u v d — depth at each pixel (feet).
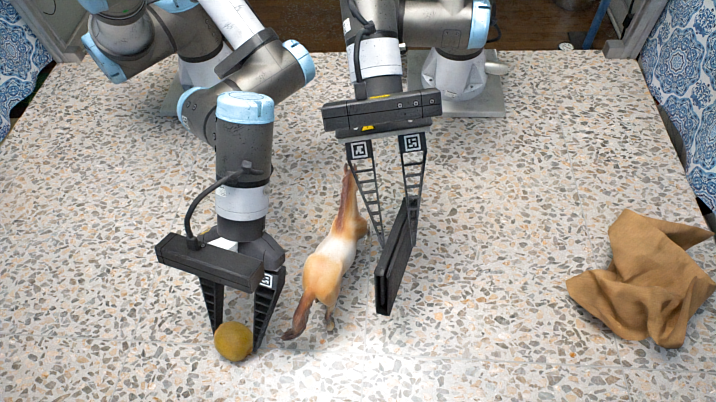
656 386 1.848
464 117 2.763
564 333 1.993
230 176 1.574
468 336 2.013
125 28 2.065
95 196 2.609
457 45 1.927
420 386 1.909
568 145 2.586
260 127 1.573
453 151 2.618
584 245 2.226
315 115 2.859
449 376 1.924
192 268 1.620
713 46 2.289
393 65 1.658
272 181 2.583
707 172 2.253
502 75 2.951
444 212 2.388
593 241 2.235
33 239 2.468
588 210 2.336
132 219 2.499
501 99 2.760
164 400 1.947
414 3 1.874
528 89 2.862
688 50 2.455
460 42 1.904
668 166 2.457
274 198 2.515
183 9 2.456
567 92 2.824
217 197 1.688
